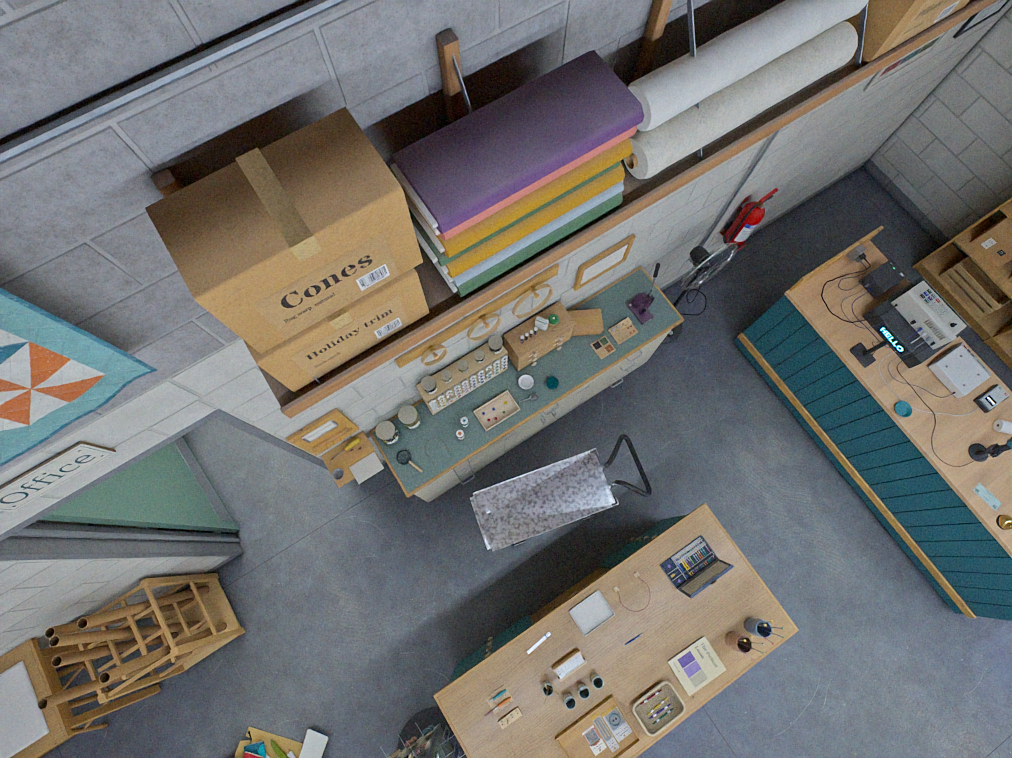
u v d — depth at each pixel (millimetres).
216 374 1819
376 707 3618
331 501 3986
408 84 1269
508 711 2812
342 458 3088
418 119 1378
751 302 4434
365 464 3073
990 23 3425
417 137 1429
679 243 3600
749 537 3927
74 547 2366
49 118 907
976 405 3249
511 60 1389
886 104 3625
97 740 3558
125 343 1452
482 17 1230
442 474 3146
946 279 4354
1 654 2854
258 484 4017
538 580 3841
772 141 2888
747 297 4446
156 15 871
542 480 3130
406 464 3160
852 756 3549
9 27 781
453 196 1208
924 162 4329
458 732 2785
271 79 1071
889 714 3617
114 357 1319
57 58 844
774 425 4154
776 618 2939
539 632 2916
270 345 1248
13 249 1060
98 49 865
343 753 3544
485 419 3231
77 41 841
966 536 3284
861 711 3621
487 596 3811
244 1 927
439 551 3892
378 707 3618
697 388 4232
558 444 4108
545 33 1378
